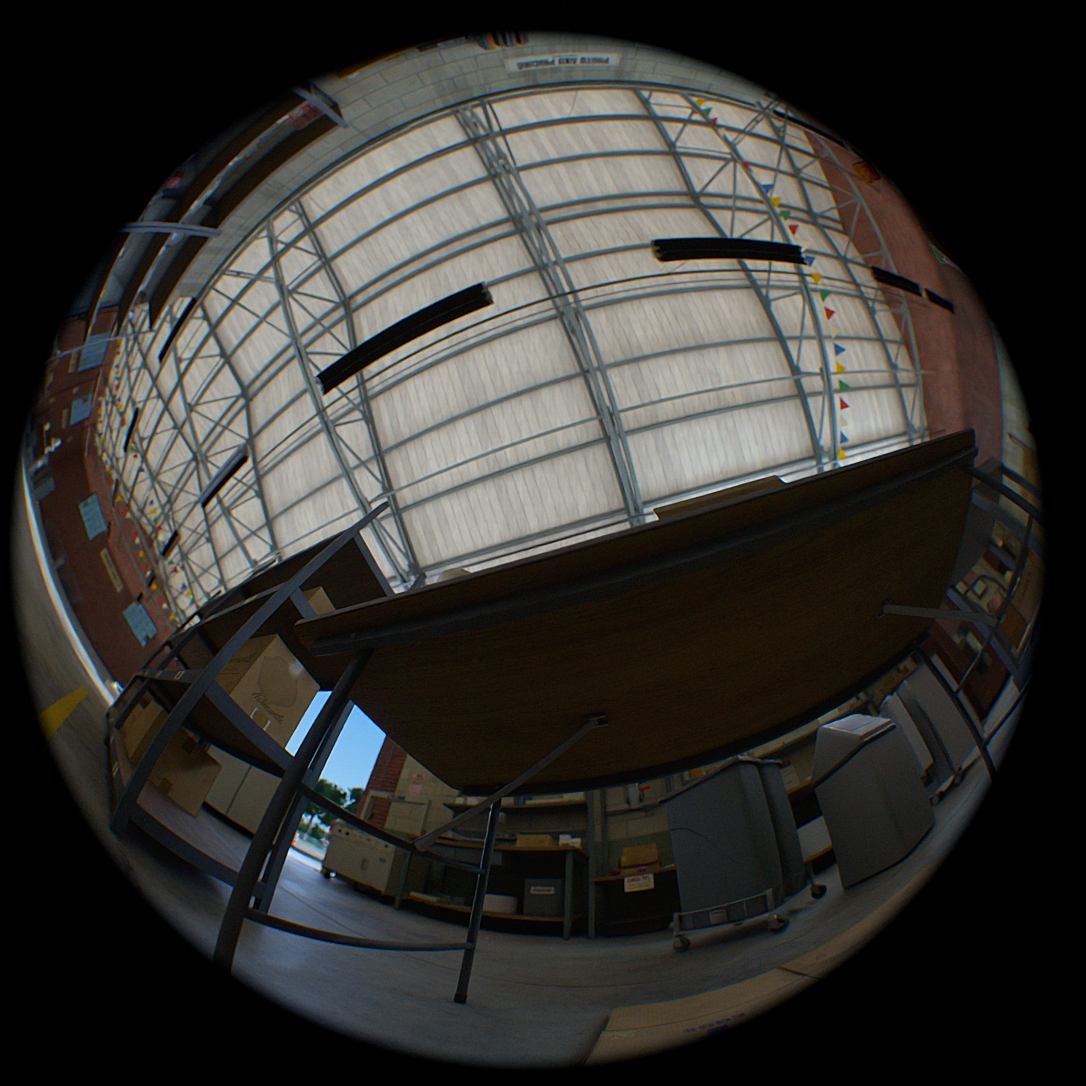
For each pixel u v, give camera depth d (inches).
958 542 11.57
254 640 34.25
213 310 160.97
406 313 208.14
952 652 39.53
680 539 15.12
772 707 22.14
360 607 18.92
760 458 192.65
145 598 332.70
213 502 293.36
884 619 16.87
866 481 12.01
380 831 13.63
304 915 14.92
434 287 199.60
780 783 36.84
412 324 110.88
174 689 28.24
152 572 216.19
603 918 54.15
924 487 10.80
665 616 17.42
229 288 151.65
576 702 21.57
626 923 41.44
